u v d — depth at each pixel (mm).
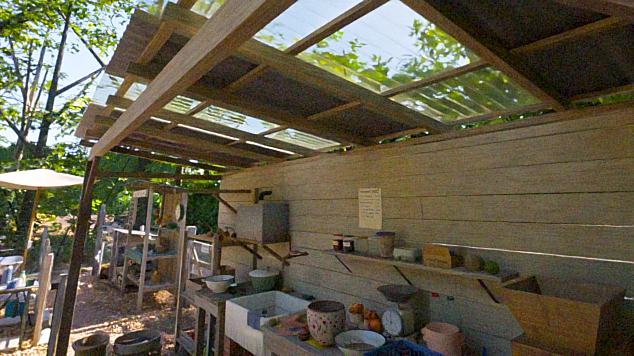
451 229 1879
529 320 1199
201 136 3059
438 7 983
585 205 1436
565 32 1143
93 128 3011
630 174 1341
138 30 1426
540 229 1549
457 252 1784
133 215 5786
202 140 3046
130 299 5551
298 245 2926
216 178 4330
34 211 4879
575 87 1539
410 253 1893
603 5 297
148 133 2777
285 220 3050
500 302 1630
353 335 1758
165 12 1128
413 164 2141
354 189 2508
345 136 2397
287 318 2129
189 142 2969
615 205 1362
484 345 1658
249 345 2198
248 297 2648
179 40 1462
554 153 1553
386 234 2042
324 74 1521
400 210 2162
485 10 1095
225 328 2483
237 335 2335
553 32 1187
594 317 1050
